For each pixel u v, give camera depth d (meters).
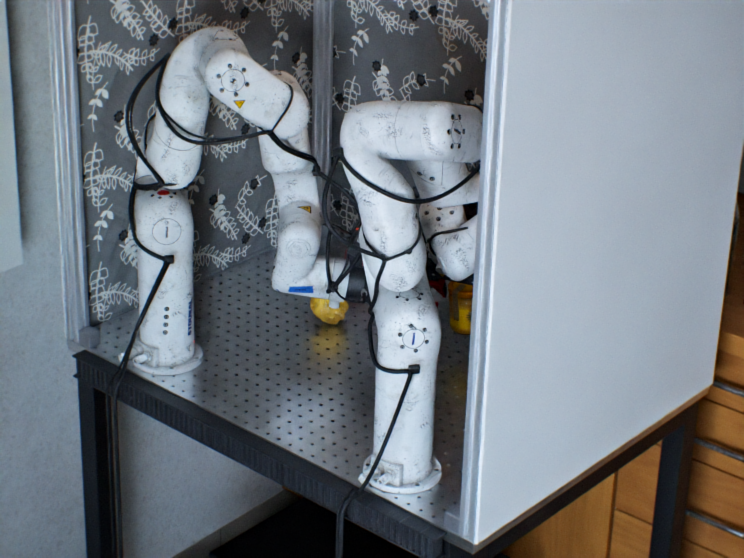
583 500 3.570
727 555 3.376
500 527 2.654
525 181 2.410
